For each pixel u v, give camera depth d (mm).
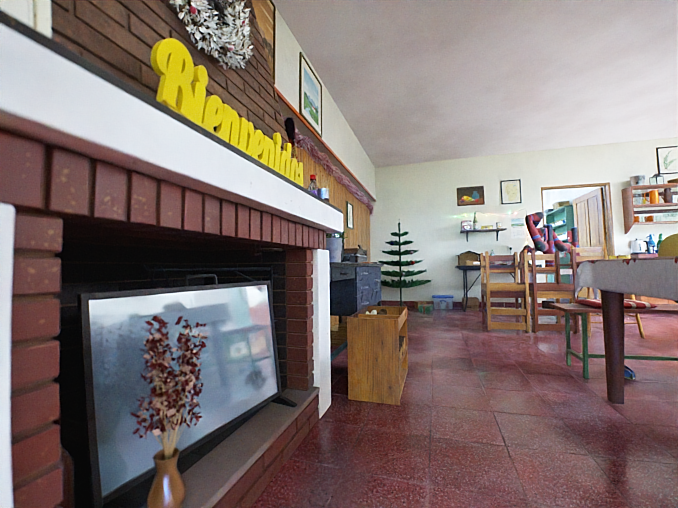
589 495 882
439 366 2141
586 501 859
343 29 2337
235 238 907
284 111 2354
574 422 1315
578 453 1092
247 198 844
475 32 2367
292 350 1401
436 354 2436
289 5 2101
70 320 895
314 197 1317
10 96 347
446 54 2630
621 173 4509
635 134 4233
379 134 4275
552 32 2348
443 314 4430
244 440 976
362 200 5051
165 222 639
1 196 380
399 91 3209
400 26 2310
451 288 5210
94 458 645
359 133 4235
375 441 1226
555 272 3429
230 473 812
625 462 1022
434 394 1672
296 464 1085
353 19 2238
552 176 4808
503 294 3219
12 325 401
